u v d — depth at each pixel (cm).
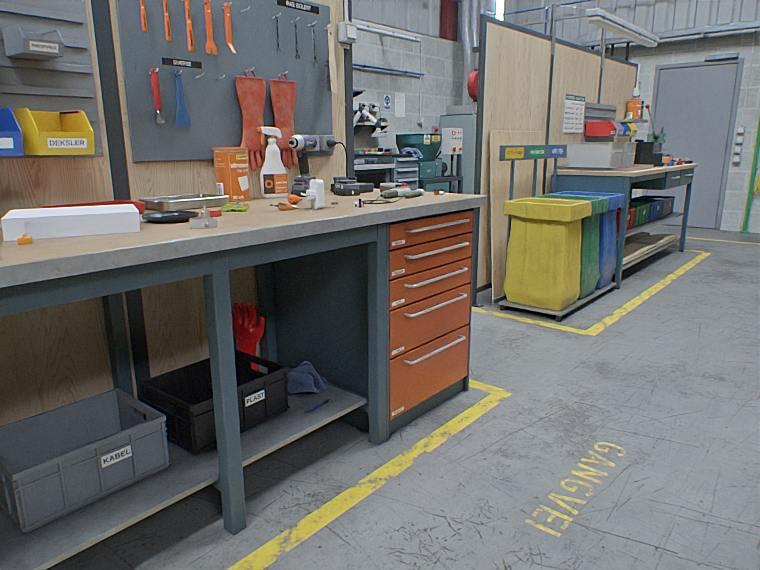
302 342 239.2
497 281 399.5
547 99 436.5
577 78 473.2
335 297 220.6
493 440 216.6
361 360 217.6
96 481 151.7
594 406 243.8
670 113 742.0
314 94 254.2
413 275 213.4
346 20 260.2
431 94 768.6
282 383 199.3
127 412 178.9
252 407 189.8
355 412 225.5
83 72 179.6
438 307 222.5
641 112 582.4
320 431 224.3
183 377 199.8
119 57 188.7
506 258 392.8
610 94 536.6
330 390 219.8
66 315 188.4
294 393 217.4
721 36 689.8
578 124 488.0
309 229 162.5
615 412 238.3
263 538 163.6
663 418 232.8
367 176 650.9
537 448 210.7
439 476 193.4
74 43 176.3
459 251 235.9
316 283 226.3
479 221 385.9
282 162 242.1
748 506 176.3
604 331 340.4
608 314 374.0
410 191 237.3
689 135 732.5
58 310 186.2
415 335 220.6
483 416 235.6
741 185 705.1
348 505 178.2
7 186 169.7
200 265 142.5
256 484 189.6
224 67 217.6
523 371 281.7
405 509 176.1
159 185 206.3
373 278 198.6
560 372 280.2
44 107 173.4
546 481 190.1
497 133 381.1
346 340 221.1
